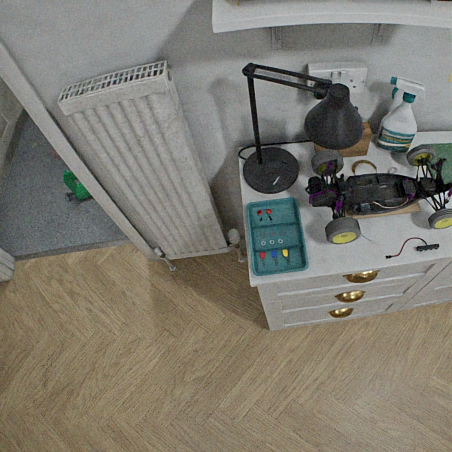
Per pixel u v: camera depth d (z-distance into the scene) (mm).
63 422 1417
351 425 1467
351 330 1635
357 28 743
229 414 1482
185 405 1491
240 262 1760
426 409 1488
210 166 1165
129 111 766
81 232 1818
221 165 1170
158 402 1491
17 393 1452
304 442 1438
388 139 1013
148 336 1609
